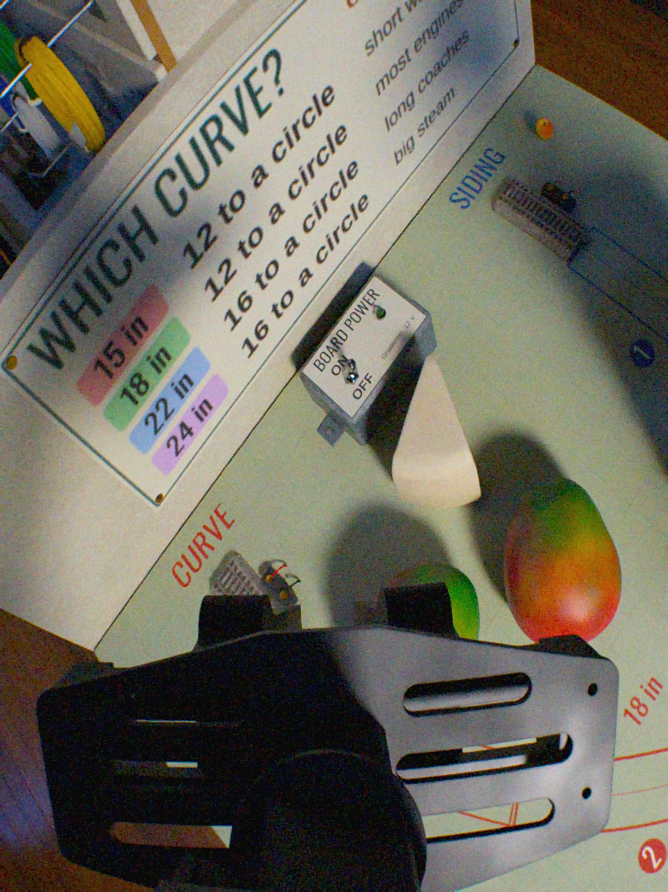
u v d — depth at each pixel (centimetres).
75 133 50.3
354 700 15.9
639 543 58.9
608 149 74.0
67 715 15.8
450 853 16.1
